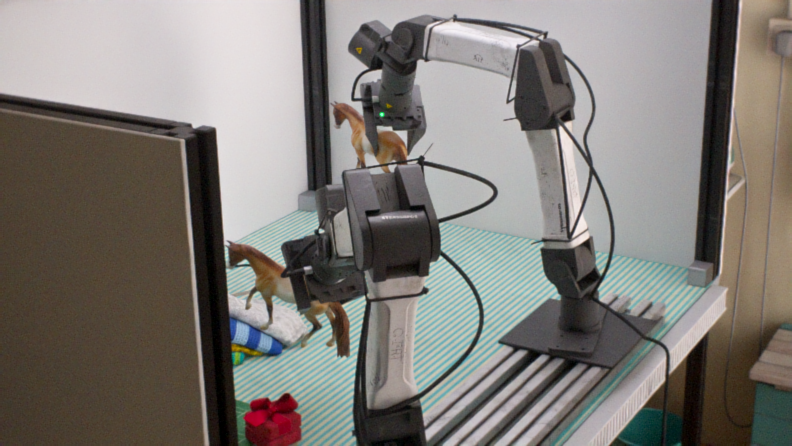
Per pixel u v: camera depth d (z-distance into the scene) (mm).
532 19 2446
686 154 2367
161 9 2307
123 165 1027
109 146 1029
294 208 2782
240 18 2509
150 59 2304
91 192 1056
